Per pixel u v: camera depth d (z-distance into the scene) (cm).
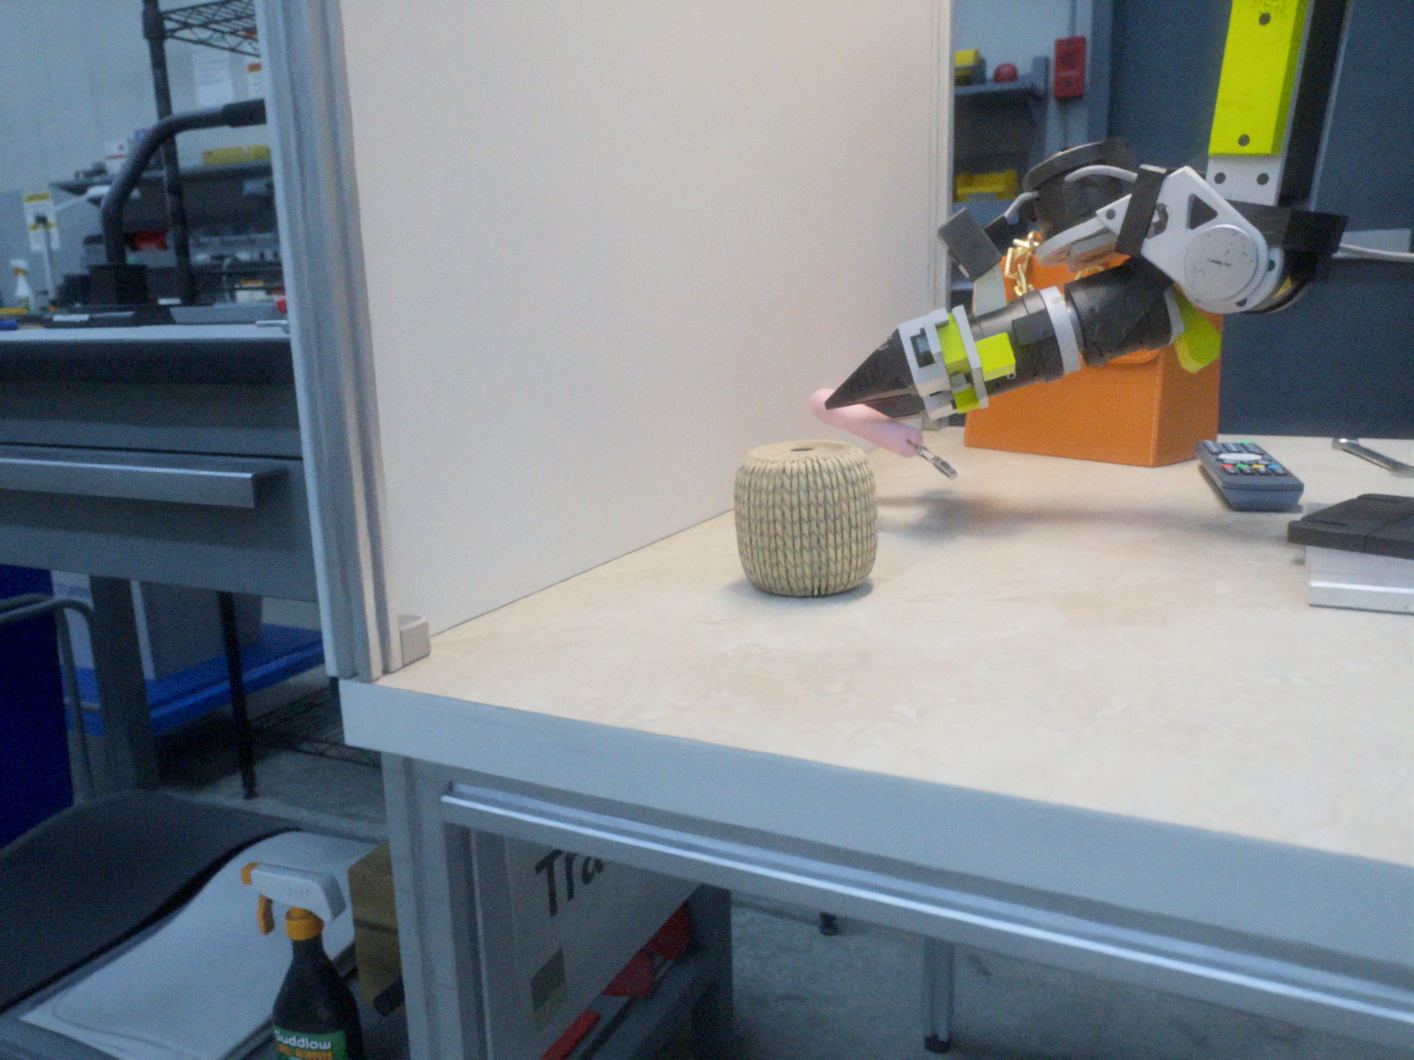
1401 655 46.3
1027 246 100.4
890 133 106.4
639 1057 112.5
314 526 46.1
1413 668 44.8
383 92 47.4
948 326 68.6
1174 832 32.6
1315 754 37.0
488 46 53.3
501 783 45.7
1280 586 57.1
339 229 43.8
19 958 127.1
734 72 76.4
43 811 178.9
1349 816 32.7
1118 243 67.5
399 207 48.8
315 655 241.2
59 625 174.7
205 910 133.0
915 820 36.4
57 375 84.3
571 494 62.3
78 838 150.5
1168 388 93.5
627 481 67.6
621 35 63.5
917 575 61.3
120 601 164.7
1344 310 322.8
